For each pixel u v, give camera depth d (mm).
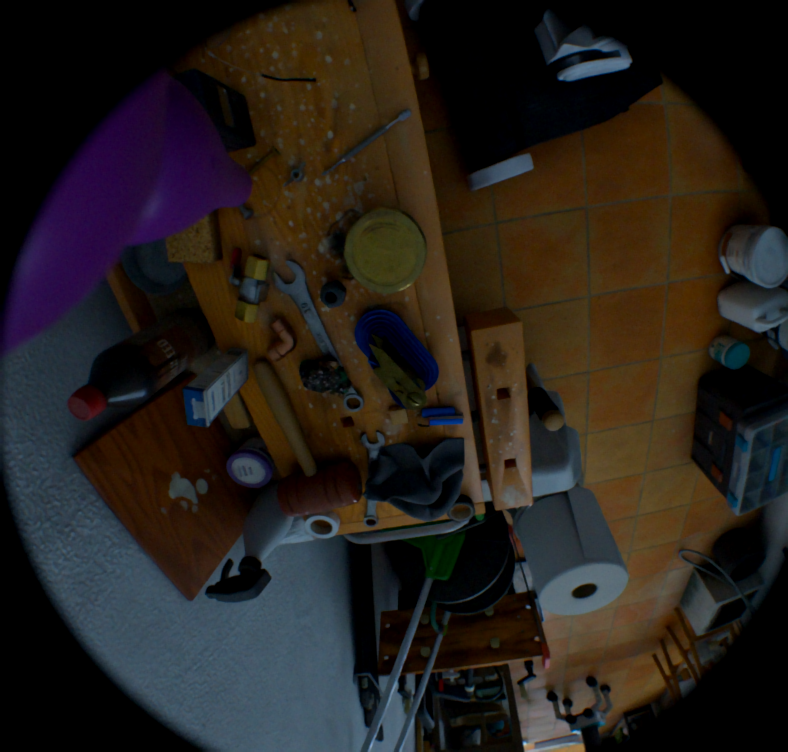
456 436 583
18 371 339
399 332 476
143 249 482
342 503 561
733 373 1407
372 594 1332
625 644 2625
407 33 933
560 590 829
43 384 373
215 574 614
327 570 1121
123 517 443
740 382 1341
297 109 372
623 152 1083
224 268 457
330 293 465
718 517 1918
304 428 576
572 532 868
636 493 1802
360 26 331
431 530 827
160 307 526
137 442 473
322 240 443
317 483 557
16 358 337
